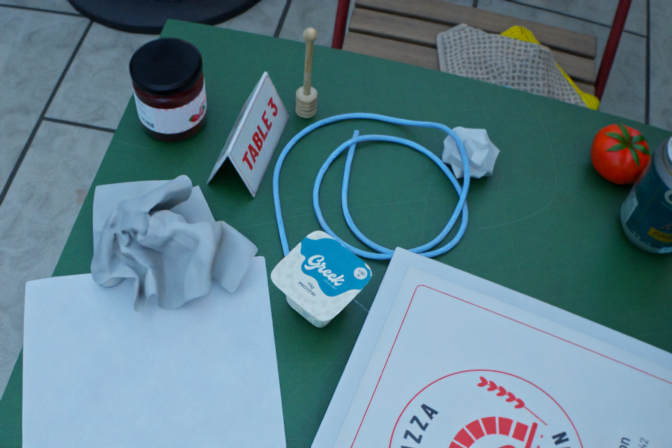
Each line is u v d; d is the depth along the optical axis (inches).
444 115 31.29
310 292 26.23
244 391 27.20
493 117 31.21
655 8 70.61
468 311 26.31
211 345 27.86
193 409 27.00
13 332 59.56
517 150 30.58
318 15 70.49
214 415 26.91
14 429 26.99
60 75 68.78
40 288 28.94
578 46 45.09
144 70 28.57
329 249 26.72
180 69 28.52
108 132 66.11
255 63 32.54
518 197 29.77
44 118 67.03
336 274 26.42
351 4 70.95
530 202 29.68
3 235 62.71
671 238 27.28
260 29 69.94
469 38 44.08
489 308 26.32
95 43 69.96
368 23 45.93
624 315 27.83
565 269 28.58
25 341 28.15
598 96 45.35
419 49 45.08
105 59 69.17
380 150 30.71
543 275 28.51
